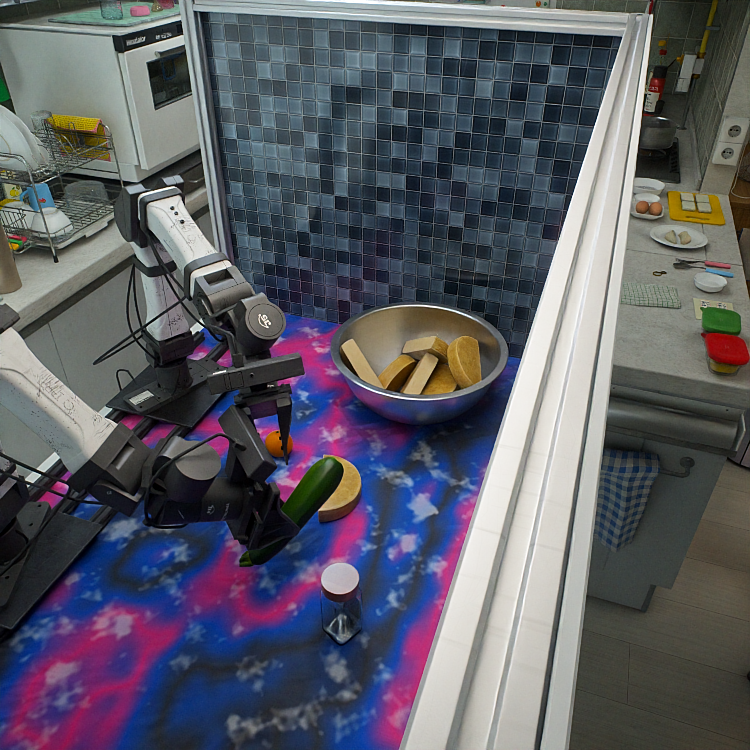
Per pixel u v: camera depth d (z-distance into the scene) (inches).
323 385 55.57
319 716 33.25
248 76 52.84
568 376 10.44
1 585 37.74
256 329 35.30
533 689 6.32
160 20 81.75
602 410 9.74
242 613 37.97
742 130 88.31
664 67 119.92
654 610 78.65
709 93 106.85
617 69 28.66
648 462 63.93
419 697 6.27
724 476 96.81
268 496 34.04
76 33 77.06
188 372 52.75
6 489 36.15
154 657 35.77
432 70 47.95
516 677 6.42
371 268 58.87
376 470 47.42
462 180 51.70
